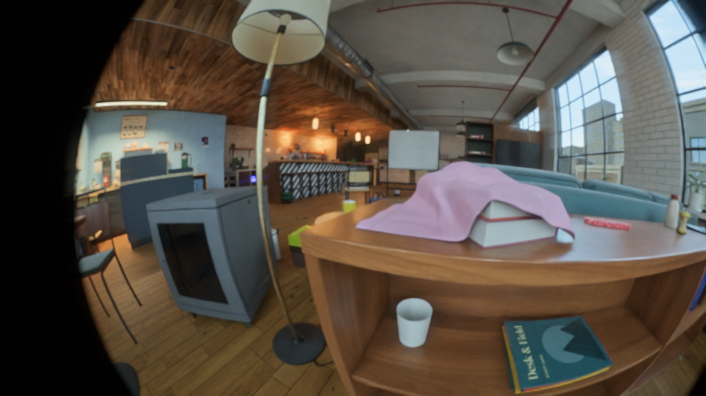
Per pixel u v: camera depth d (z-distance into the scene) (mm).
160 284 483
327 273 229
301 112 4423
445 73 3580
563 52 1814
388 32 2263
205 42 691
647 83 531
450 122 8298
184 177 1443
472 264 162
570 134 2531
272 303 872
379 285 431
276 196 3835
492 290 445
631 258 114
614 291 340
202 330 440
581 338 268
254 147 5209
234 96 2368
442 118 7732
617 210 348
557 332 318
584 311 380
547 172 530
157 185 960
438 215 264
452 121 8087
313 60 2552
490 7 1429
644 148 850
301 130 6666
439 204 261
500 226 182
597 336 267
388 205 392
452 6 1562
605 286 350
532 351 285
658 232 174
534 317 424
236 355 433
